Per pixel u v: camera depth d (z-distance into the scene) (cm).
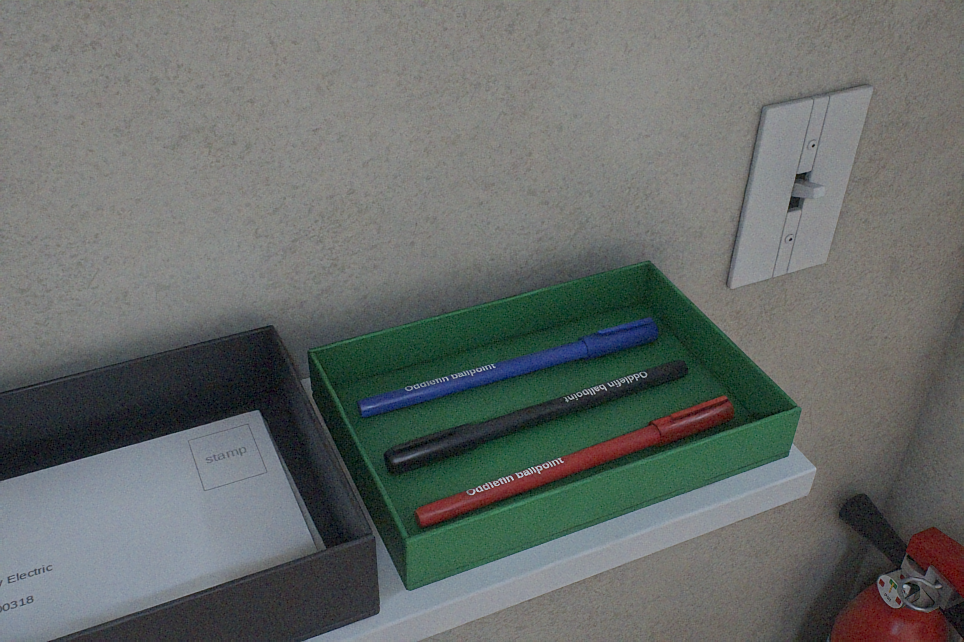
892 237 63.6
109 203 40.6
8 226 39.4
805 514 79.3
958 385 73.5
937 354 73.9
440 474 44.4
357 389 48.7
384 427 46.6
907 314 69.3
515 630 71.3
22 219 39.5
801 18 50.2
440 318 49.0
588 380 49.4
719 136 52.5
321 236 45.7
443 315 49.1
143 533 40.7
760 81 51.5
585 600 72.9
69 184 39.4
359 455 41.8
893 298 67.5
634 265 52.7
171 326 45.1
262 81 40.3
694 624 82.1
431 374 49.6
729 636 86.0
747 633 87.1
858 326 67.6
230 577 39.1
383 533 41.2
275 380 47.6
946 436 75.9
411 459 43.8
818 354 67.5
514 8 43.2
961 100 58.9
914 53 55.0
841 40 52.2
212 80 39.5
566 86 46.6
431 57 42.9
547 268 52.7
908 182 61.1
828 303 64.7
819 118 54.0
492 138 46.6
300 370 49.6
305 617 37.3
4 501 41.9
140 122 39.2
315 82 41.3
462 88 44.4
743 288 60.3
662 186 52.8
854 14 51.6
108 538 40.5
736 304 60.9
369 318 49.6
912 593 72.3
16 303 41.4
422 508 41.8
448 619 40.2
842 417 73.4
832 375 69.7
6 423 42.8
